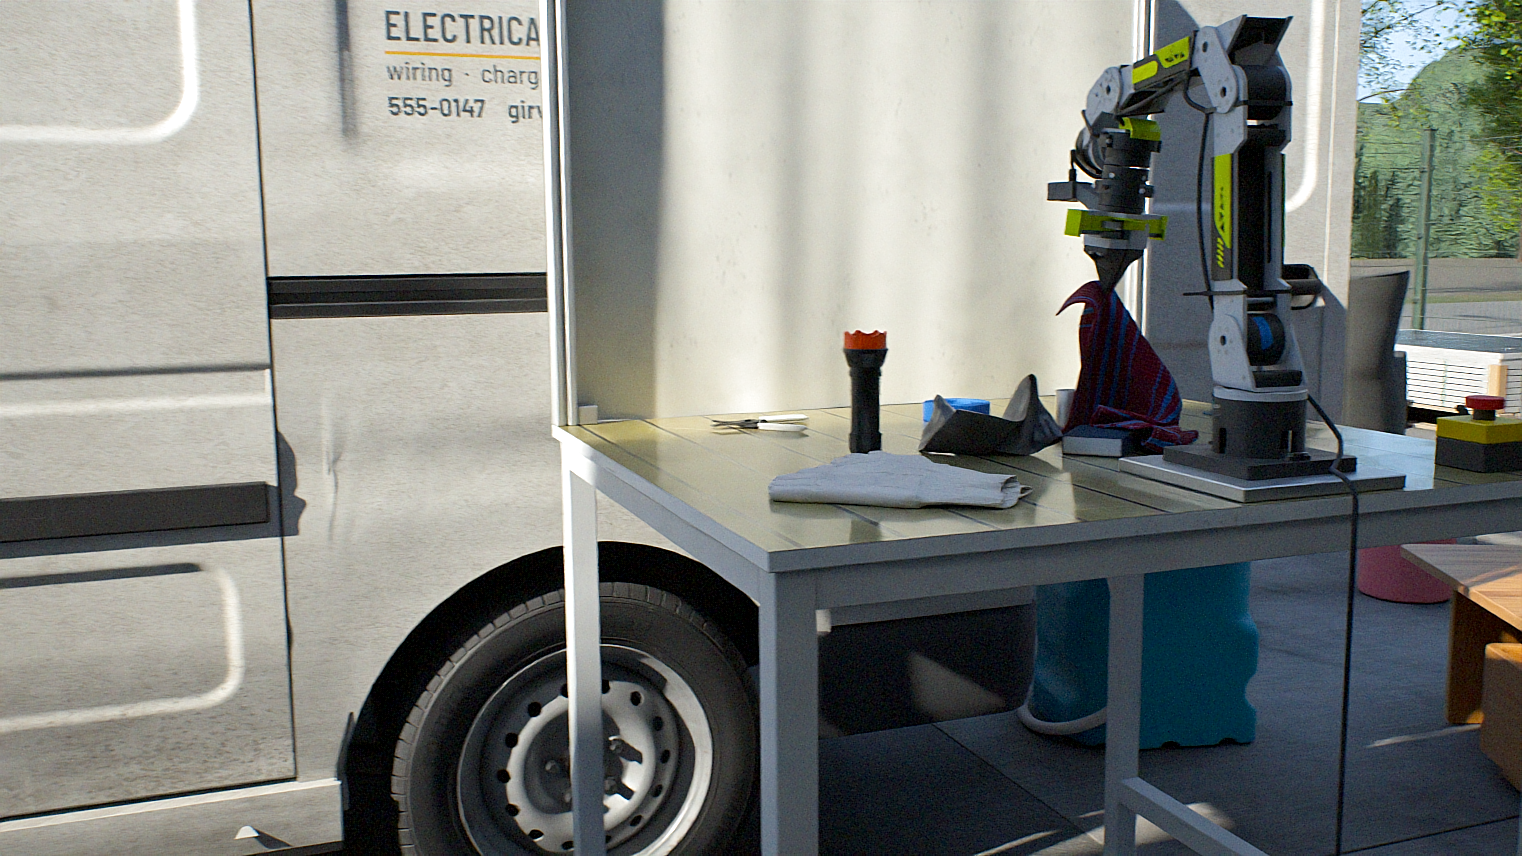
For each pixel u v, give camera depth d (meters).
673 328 2.004
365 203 1.919
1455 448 1.519
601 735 1.985
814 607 1.176
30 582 1.828
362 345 1.936
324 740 2.004
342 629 1.981
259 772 1.988
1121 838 2.348
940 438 1.621
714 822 2.243
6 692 1.839
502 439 2.030
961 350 2.175
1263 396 1.406
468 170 1.974
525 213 1.998
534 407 2.035
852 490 1.342
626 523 2.116
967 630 2.355
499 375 2.010
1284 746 3.069
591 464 1.779
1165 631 3.008
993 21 2.130
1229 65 1.423
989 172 2.159
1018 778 2.900
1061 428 1.806
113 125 1.817
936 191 2.126
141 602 1.882
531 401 2.032
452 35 1.967
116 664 1.881
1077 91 2.197
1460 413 4.242
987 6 2.122
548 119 1.866
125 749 1.911
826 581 1.177
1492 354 7.575
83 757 1.894
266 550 1.925
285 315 1.896
